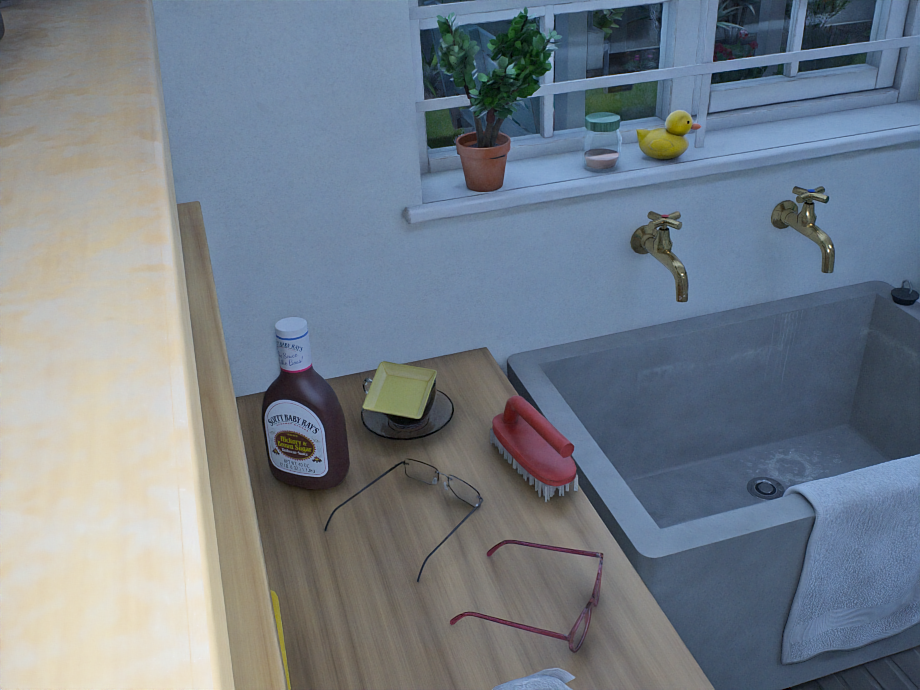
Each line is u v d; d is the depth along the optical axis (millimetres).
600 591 1063
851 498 1198
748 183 1551
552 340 1587
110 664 111
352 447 1320
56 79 357
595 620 1026
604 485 1255
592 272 1543
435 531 1161
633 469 1719
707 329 1606
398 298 1454
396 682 966
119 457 146
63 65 376
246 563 604
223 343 855
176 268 211
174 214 256
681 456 1741
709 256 1602
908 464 1250
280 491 1242
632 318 1617
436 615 1042
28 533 131
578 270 1532
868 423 1783
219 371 811
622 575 1083
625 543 1180
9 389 165
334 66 1248
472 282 1481
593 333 1606
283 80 1237
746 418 1745
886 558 1268
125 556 127
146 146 280
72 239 222
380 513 1195
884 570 1274
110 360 172
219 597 136
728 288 1650
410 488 1236
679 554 1144
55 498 138
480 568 1103
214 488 672
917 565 1283
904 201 1676
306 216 1341
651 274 1582
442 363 1505
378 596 1071
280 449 1216
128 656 112
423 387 1302
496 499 1209
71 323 185
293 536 1165
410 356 1514
